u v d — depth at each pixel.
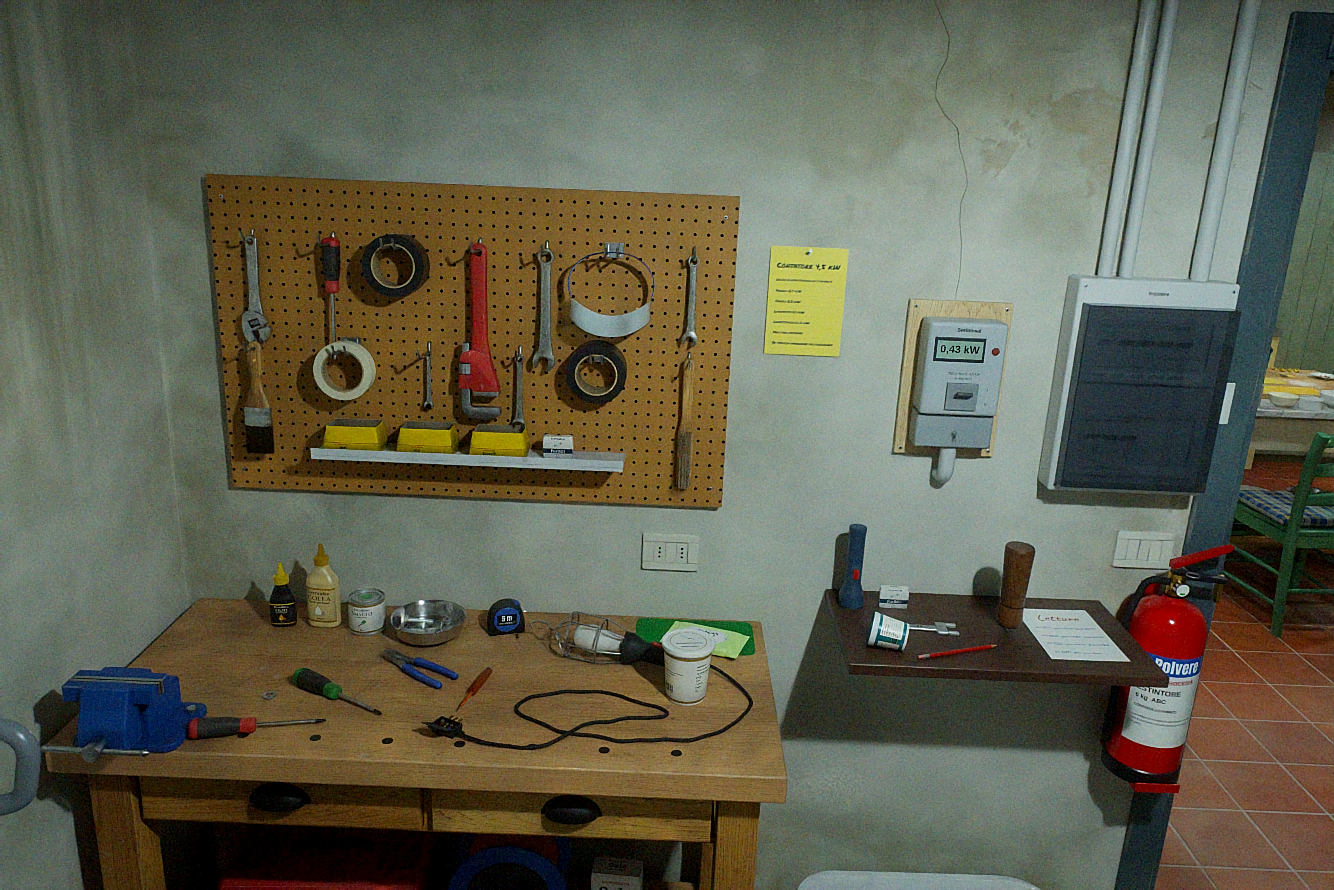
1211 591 2.087
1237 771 3.188
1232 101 1.796
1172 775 2.043
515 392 1.980
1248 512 4.274
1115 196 1.850
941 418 1.938
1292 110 1.817
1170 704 1.991
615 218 1.882
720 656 1.978
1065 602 2.095
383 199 1.878
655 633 2.055
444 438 1.928
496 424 1.999
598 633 1.901
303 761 1.609
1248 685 3.719
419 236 1.896
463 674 1.873
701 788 1.614
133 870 1.728
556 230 1.890
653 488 2.033
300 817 1.706
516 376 1.971
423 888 2.003
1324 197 6.027
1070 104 1.833
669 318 1.934
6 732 1.304
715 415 1.988
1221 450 2.000
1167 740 2.015
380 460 1.921
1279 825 2.935
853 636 1.911
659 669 1.920
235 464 2.030
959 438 1.949
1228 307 1.874
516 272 1.913
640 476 2.026
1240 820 2.950
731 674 1.913
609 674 1.895
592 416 1.992
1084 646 1.909
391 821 1.706
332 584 2.000
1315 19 1.773
